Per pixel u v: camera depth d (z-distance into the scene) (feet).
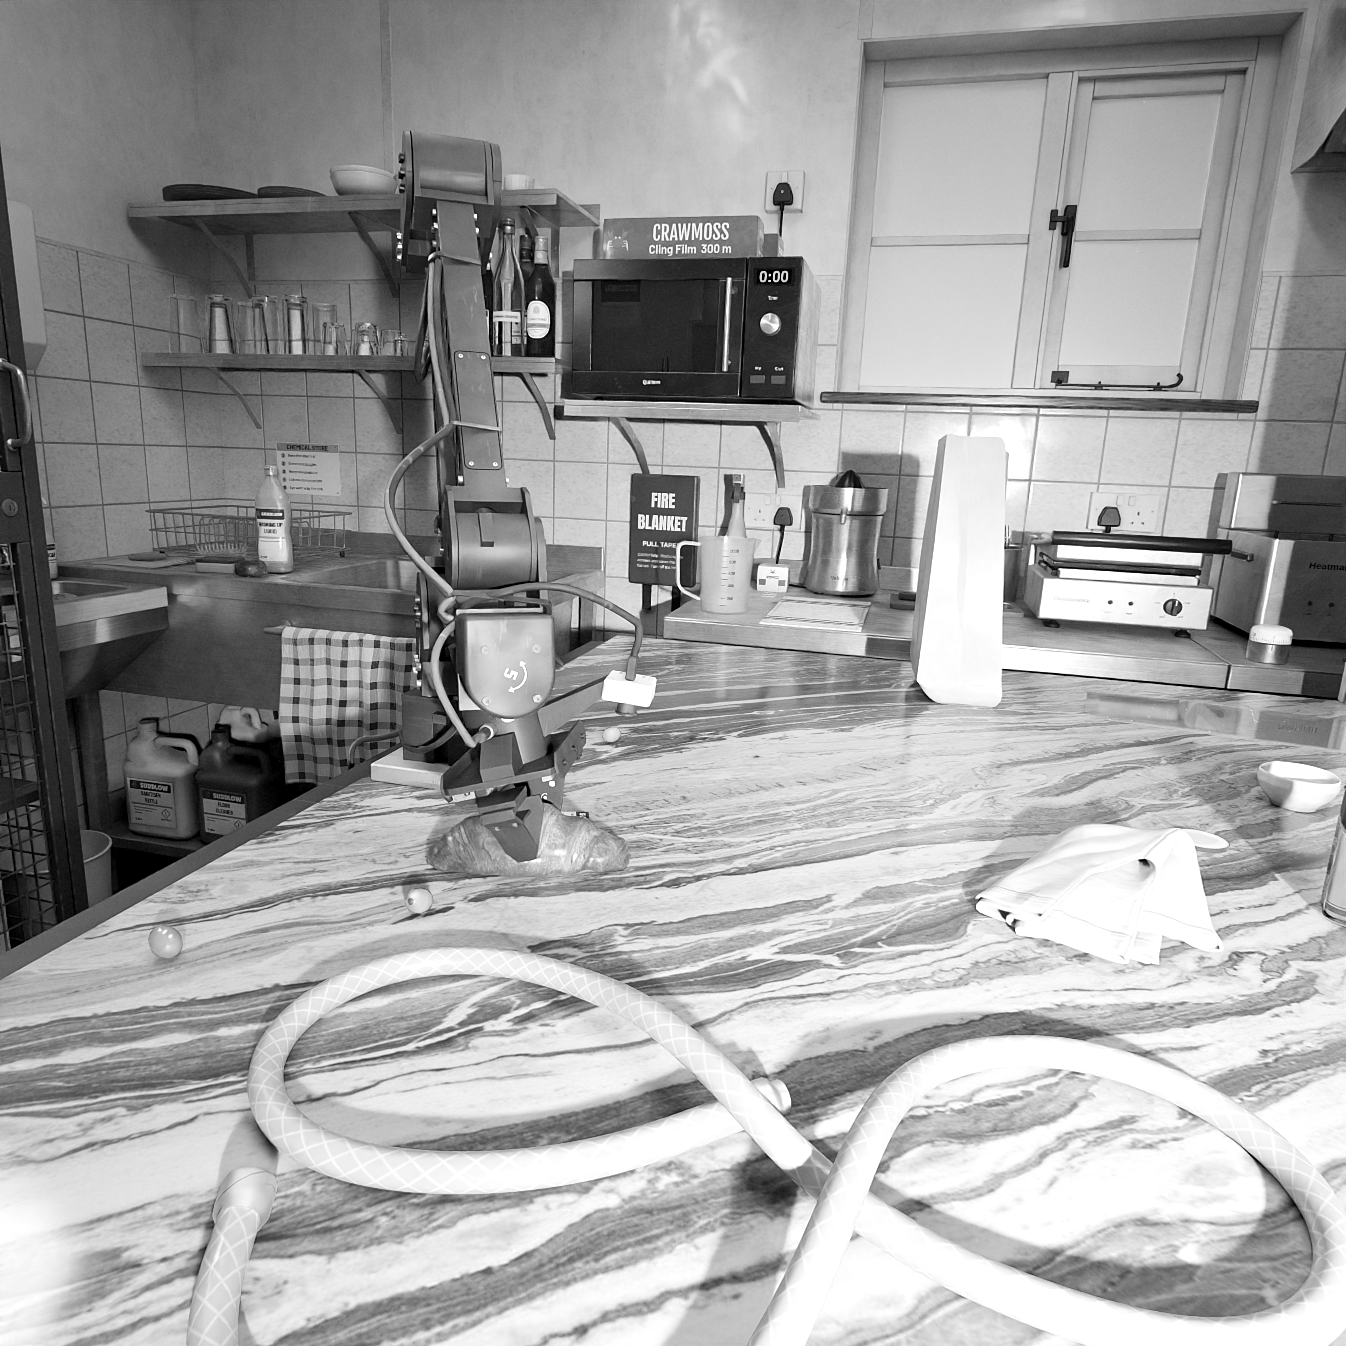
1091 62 6.845
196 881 2.221
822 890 2.299
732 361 6.292
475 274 2.560
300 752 6.760
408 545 2.128
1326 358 6.542
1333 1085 1.633
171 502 8.449
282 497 7.193
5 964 1.863
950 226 7.414
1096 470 7.074
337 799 2.763
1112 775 3.254
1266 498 6.286
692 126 7.310
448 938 2.008
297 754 6.767
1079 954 2.042
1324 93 5.925
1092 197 7.141
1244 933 2.165
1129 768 3.338
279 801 7.681
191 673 7.127
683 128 7.330
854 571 7.006
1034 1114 1.531
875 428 7.419
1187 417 6.842
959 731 3.720
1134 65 6.781
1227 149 6.804
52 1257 1.196
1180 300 7.137
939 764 3.301
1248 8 6.253
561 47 7.436
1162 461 6.945
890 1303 1.177
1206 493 6.915
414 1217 1.279
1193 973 1.983
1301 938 2.152
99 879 6.953
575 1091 1.543
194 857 2.369
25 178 6.834
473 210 2.661
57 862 5.668
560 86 7.501
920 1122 1.502
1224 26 6.427
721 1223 1.289
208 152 8.408
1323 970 2.015
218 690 7.096
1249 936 2.151
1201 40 6.648
